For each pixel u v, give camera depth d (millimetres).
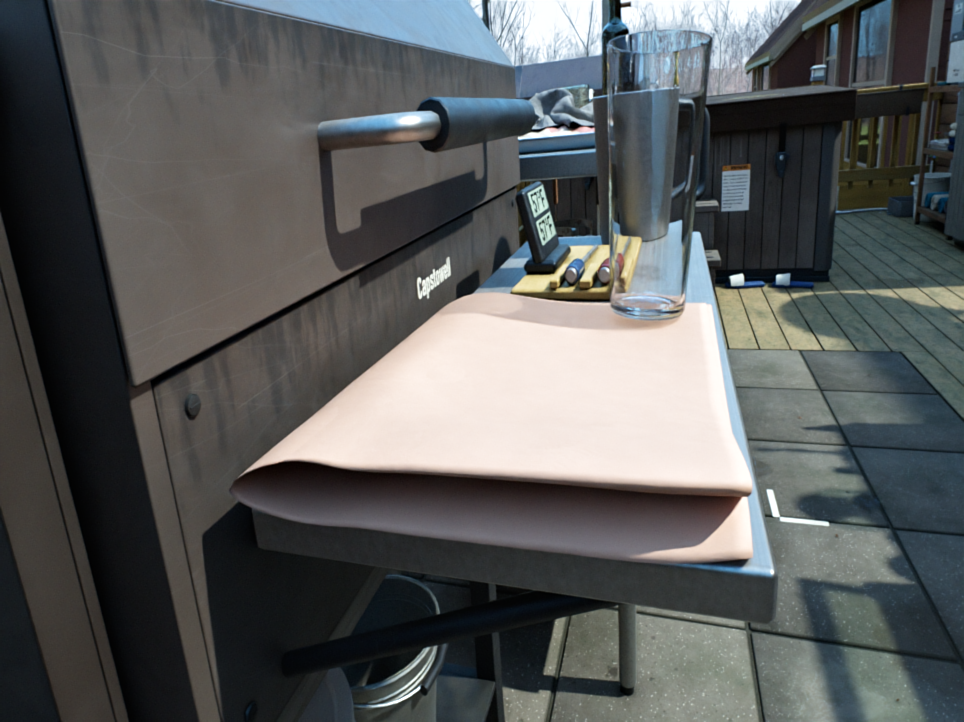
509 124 517
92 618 265
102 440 249
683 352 390
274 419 327
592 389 336
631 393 331
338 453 254
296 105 334
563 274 547
